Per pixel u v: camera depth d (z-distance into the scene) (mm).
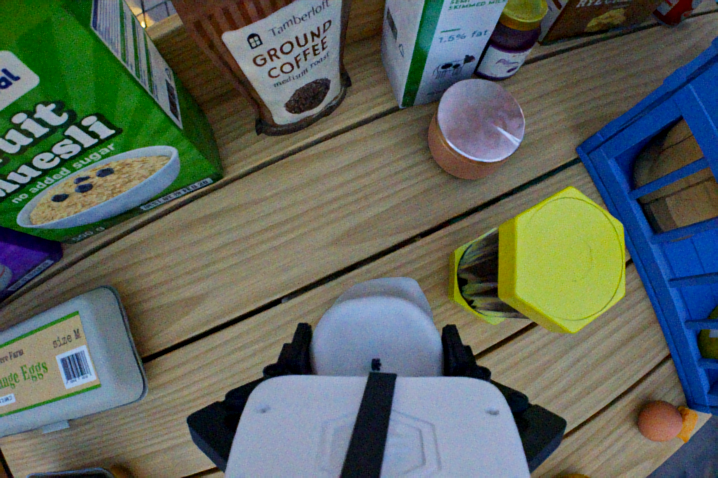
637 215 345
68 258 335
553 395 346
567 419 342
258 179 366
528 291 201
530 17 309
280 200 364
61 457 290
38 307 321
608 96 414
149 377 321
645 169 361
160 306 336
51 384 246
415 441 121
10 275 285
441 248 366
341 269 358
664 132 380
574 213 212
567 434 345
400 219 368
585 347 357
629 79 423
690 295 363
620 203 361
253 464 107
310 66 285
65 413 247
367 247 361
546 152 393
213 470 320
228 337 336
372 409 131
